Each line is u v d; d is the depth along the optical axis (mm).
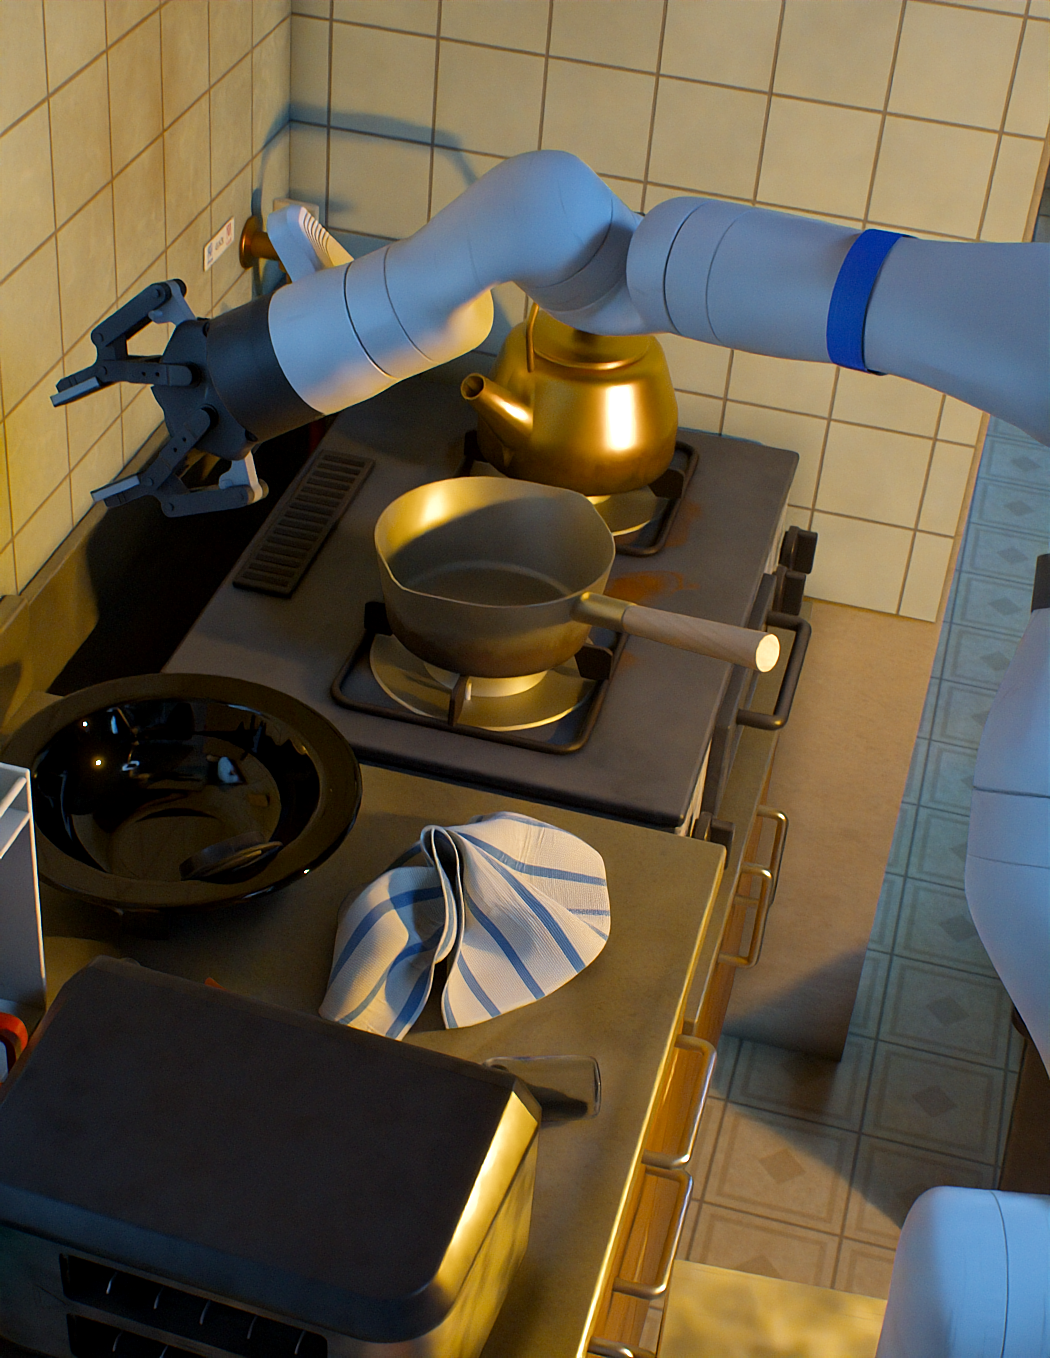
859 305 984
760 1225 2302
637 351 1836
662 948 1464
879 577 2120
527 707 1669
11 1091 1126
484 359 2094
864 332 985
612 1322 1578
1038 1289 925
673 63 1881
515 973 1429
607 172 1953
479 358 2094
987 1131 2435
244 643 1711
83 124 1556
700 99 1893
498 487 1727
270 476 2133
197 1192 1085
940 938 2689
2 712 1588
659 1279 1497
